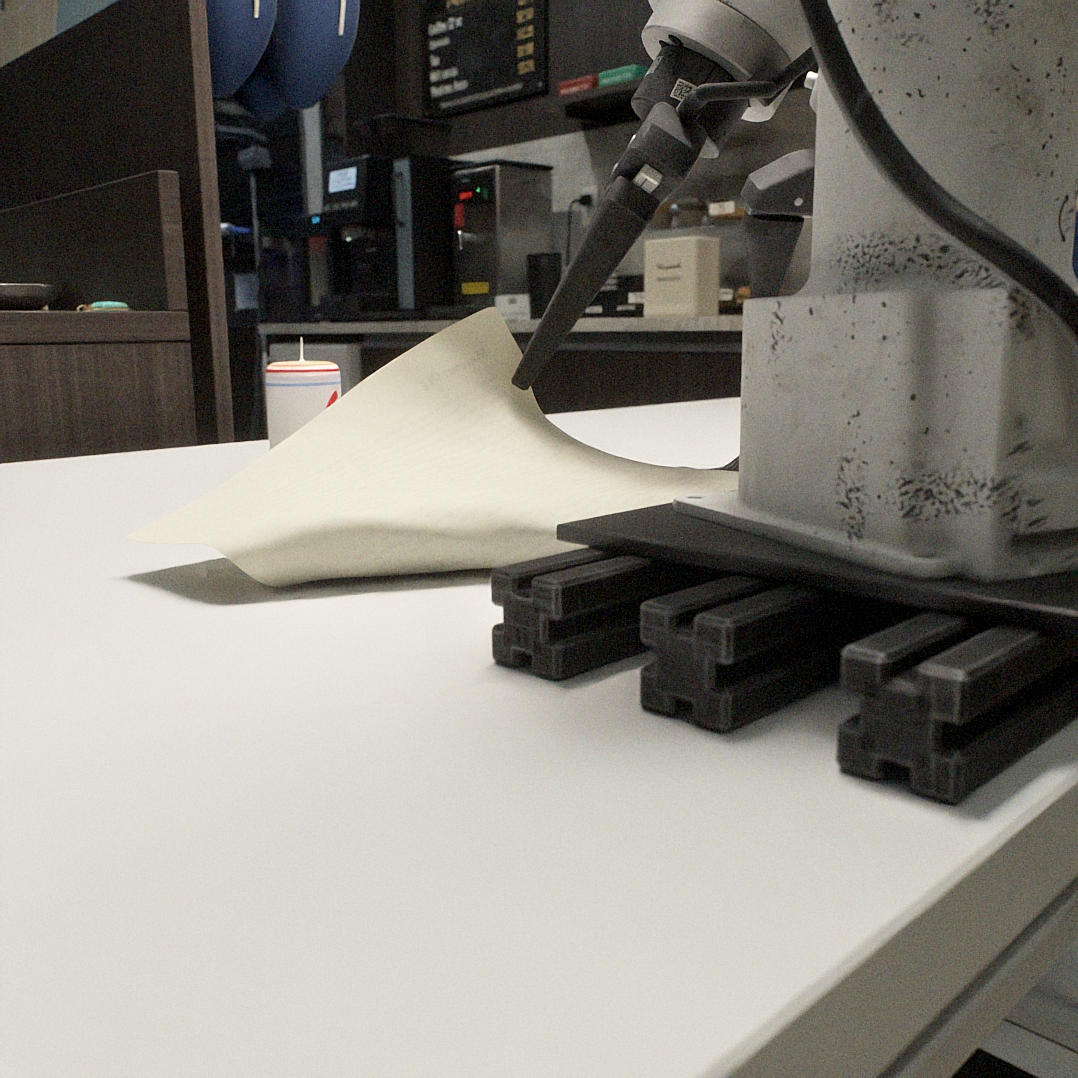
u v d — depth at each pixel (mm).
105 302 1084
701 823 224
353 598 415
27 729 281
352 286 3455
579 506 458
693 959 176
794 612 286
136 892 199
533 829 222
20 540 537
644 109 534
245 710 294
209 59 1059
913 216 313
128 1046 156
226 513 453
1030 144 306
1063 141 311
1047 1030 1350
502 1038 157
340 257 3524
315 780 248
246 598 416
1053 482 274
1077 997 1416
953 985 208
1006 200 307
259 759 260
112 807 235
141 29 1116
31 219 1301
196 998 167
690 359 2333
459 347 544
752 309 345
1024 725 251
